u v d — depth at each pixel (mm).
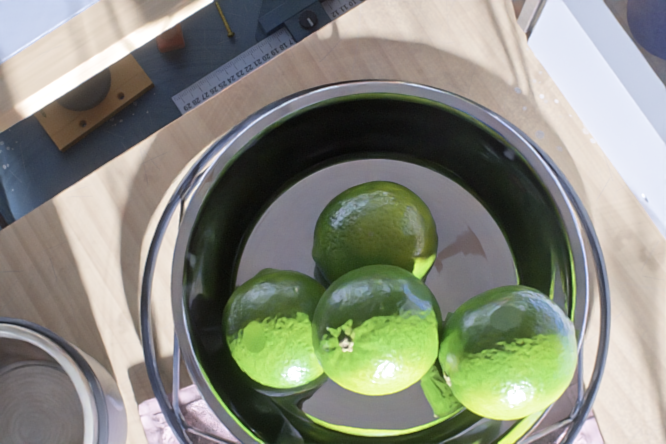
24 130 1181
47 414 595
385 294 488
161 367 620
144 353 612
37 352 572
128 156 638
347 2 1185
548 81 641
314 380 529
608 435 612
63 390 596
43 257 630
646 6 599
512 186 561
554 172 627
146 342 612
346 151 585
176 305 528
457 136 562
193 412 612
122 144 1178
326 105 548
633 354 618
